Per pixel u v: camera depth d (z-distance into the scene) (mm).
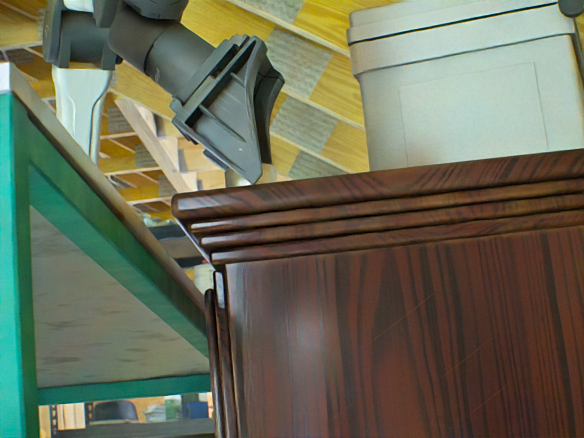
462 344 839
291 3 3139
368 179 849
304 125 4335
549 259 849
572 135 1184
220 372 879
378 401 834
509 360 833
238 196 855
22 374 489
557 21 1209
